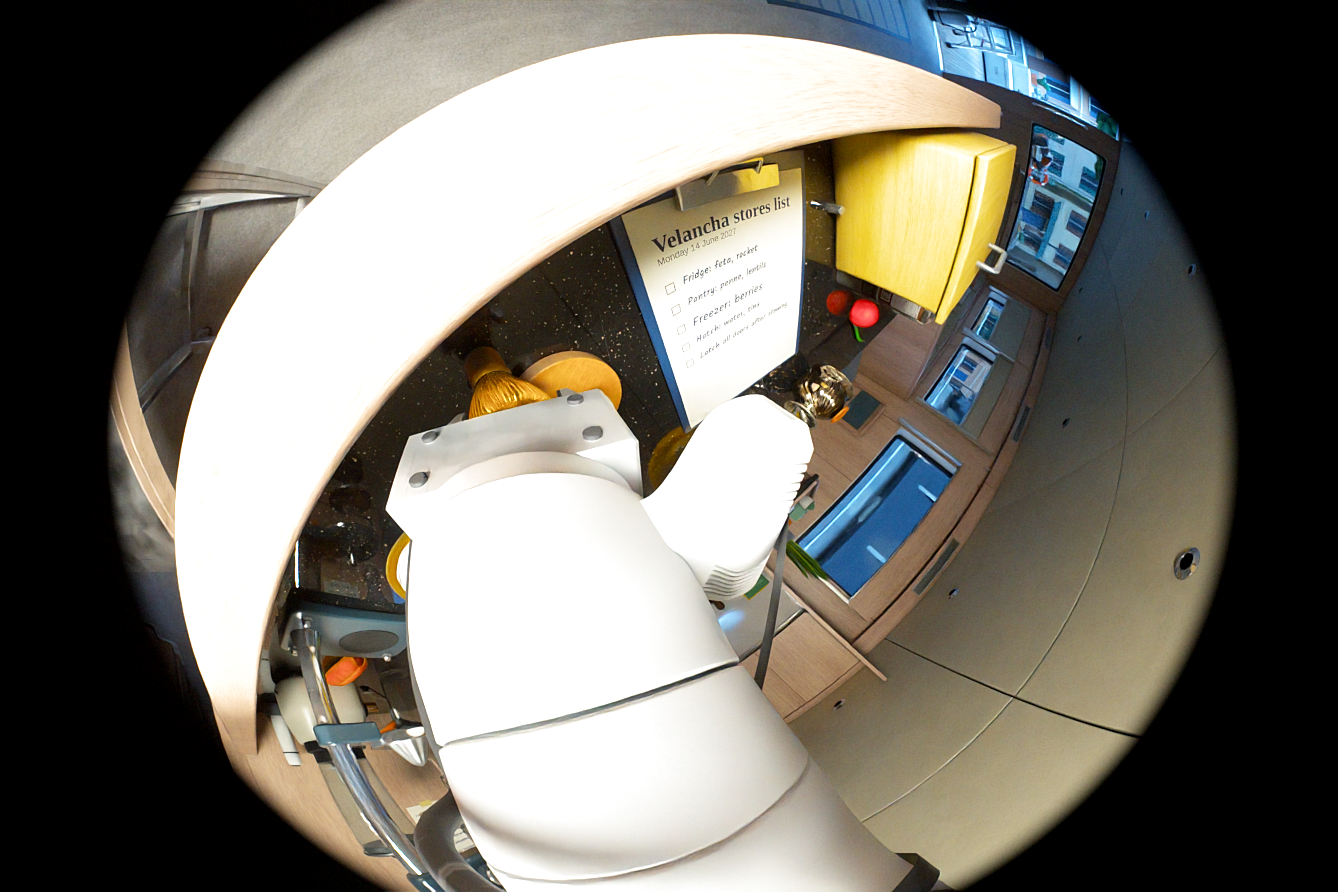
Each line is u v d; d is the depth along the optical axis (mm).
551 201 63
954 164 131
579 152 56
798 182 230
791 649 1488
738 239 250
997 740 239
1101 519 414
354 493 179
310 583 173
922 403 2091
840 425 2269
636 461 97
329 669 228
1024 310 2065
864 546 3610
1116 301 535
